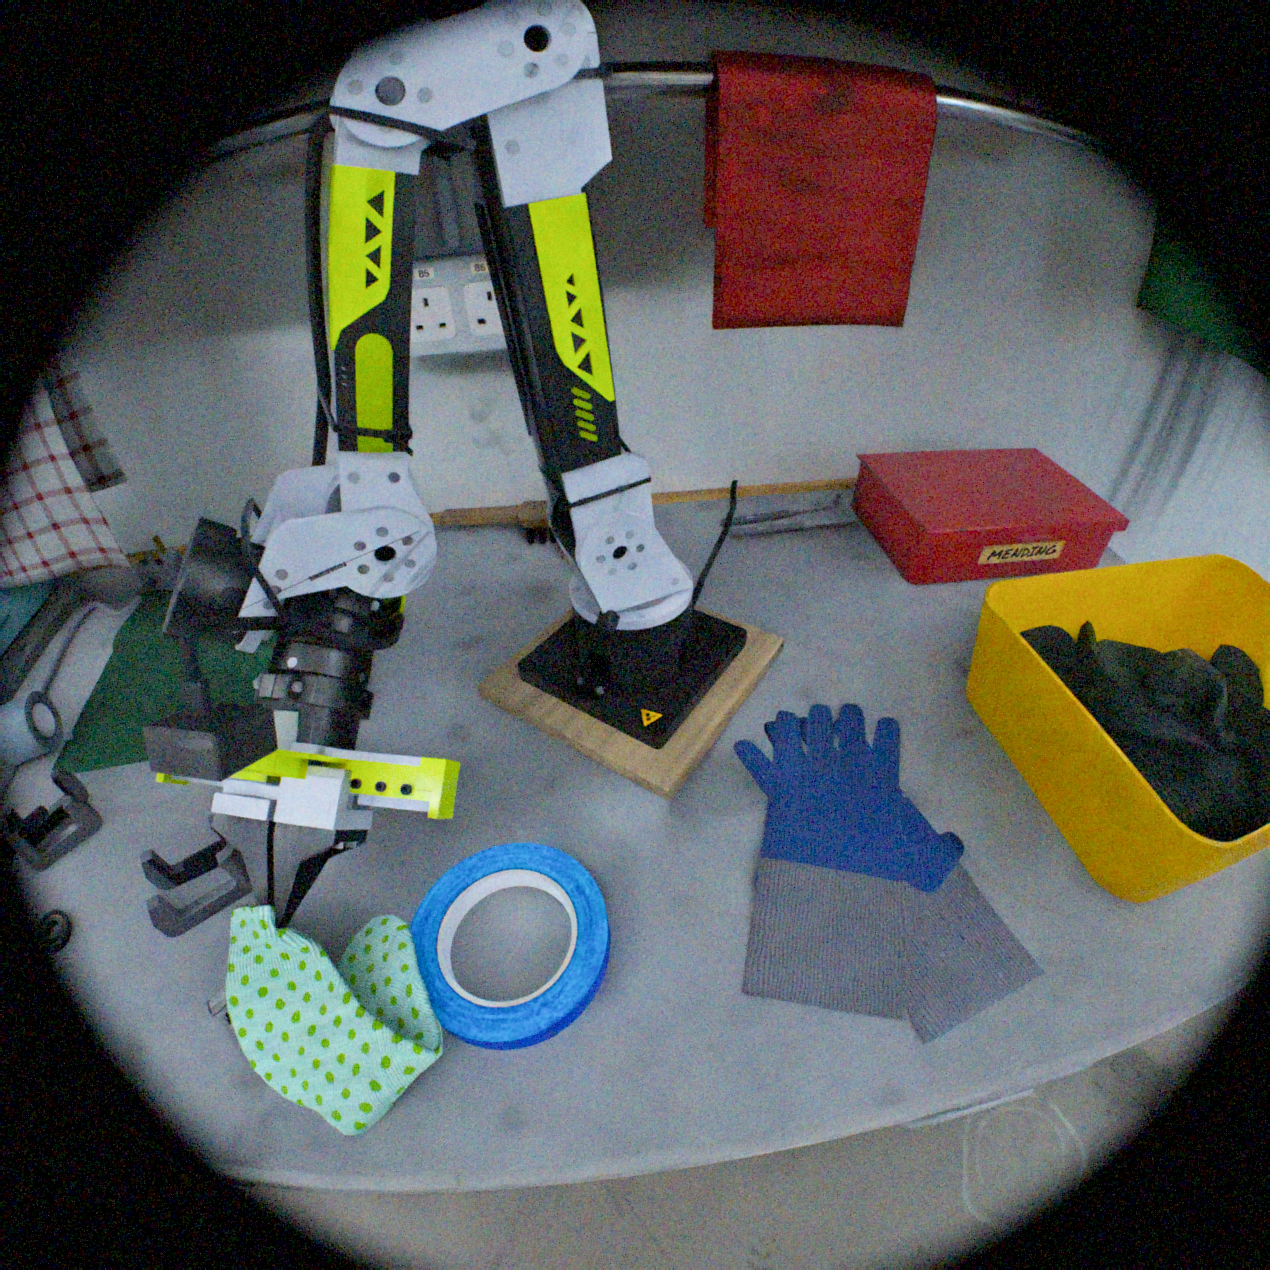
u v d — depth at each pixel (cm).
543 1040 30.7
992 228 57.5
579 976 31.7
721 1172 91.0
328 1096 26.6
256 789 32.0
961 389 70.2
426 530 31.3
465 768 44.5
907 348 66.0
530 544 67.2
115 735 46.7
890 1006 31.1
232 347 55.7
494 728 47.3
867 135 37.2
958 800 41.4
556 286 26.7
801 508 72.0
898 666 51.6
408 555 31.7
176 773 24.4
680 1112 28.2
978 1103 43.5
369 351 24.9
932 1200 85.1
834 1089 28.7
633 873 38.1
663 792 41.3
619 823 40.8
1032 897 35.8
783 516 69.8
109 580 65.2
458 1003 30.6
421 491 70.2
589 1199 88.2
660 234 55.2
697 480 74.4
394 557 31.8
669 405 67.4
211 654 53.9
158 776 32.4
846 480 75.6
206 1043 29.7
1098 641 49.7
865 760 43.8
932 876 36.5
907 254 43.0
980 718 47.0
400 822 41.1
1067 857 37.7
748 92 34.9
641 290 58.6
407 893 37.2
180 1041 29.6
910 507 58.2
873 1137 93.7
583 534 36.7
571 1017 31.0
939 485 61.7
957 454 67.5
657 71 34.2
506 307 30.6
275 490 32.3
